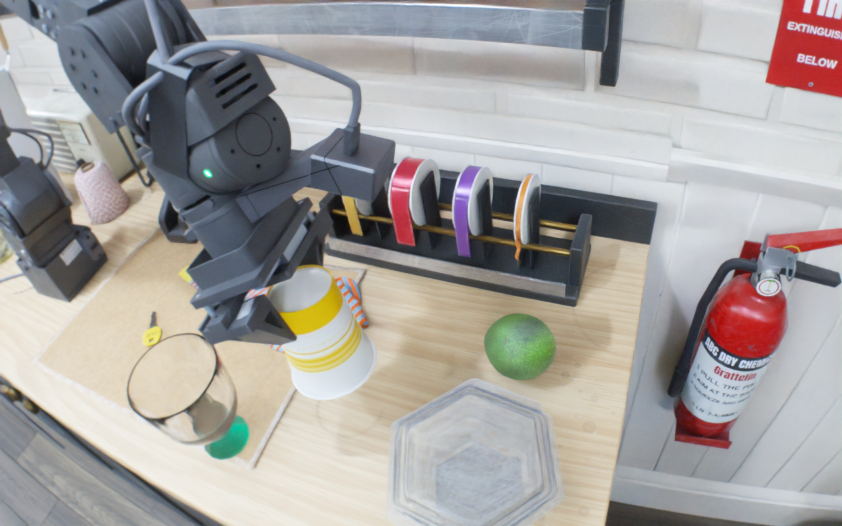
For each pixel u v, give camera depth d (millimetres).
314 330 353
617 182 639
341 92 656
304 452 428
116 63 233
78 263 562
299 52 628
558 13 367
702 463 1043
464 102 621
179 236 638
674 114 567
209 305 312
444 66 595
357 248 611
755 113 535
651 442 1027
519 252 558
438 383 497
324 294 364
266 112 277
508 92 601
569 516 394
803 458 949
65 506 1053
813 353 745
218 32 447
